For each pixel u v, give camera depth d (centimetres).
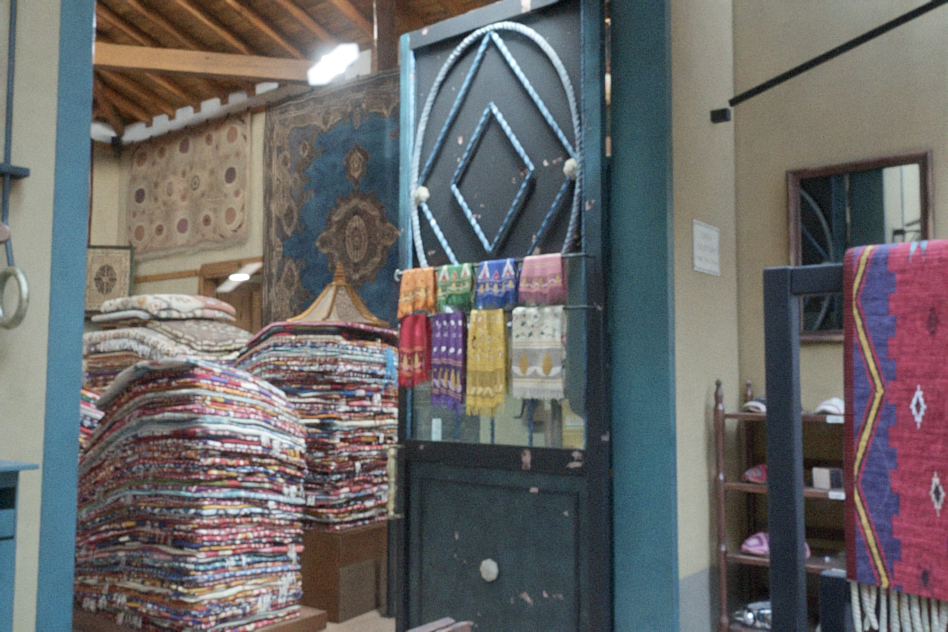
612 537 297.8
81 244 119.4
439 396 312.7
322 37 814.2
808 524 299.3
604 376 279.6
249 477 377.6
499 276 298.7
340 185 831.2
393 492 324.5
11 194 112.2
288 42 842.4
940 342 59.7
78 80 120.1
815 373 301.0
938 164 281.9
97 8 842.4
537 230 301.7
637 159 281.0
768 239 313.8
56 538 115.0
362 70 832.4
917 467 60.1
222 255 947.0
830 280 65.6
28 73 114.6
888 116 292.0
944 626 59.0
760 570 308.2
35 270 114.2
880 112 293.6
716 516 294.9
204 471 358.9
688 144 289.3
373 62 820.6
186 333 528.5
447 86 332.7
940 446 59.4
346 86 836.9
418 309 325.6
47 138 116.3
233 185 933.3
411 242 337.9
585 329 284.6
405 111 342.4
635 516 273.6
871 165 292.2
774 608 66.6
